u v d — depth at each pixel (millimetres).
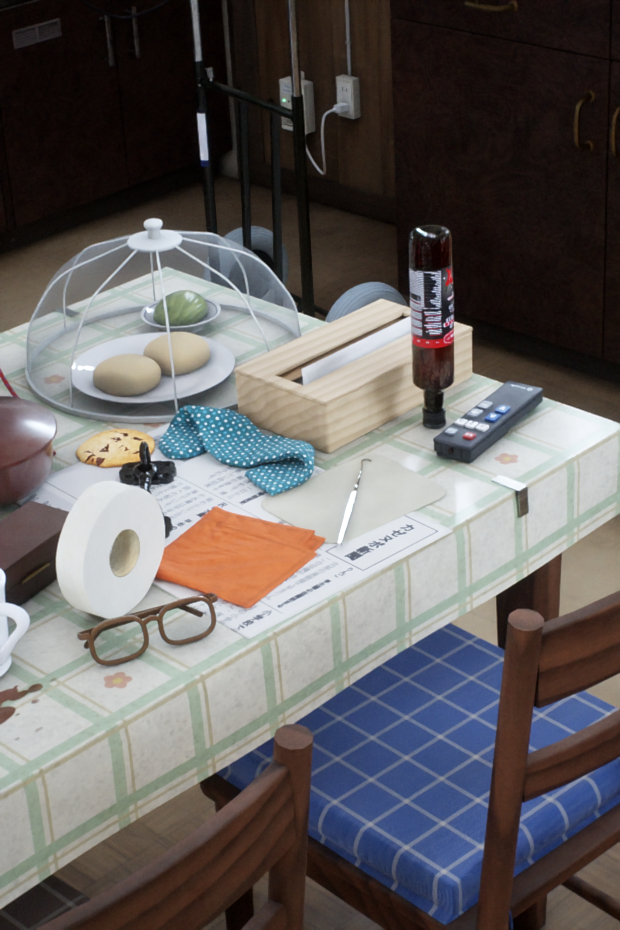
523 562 2083
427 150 4016
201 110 3995
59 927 1333
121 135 4876
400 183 4110
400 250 4187
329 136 4892
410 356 2201
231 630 1822
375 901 1948
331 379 2157
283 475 2079
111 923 1359
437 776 1998
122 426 2227
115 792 1716
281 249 3954
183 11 4901
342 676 1911
